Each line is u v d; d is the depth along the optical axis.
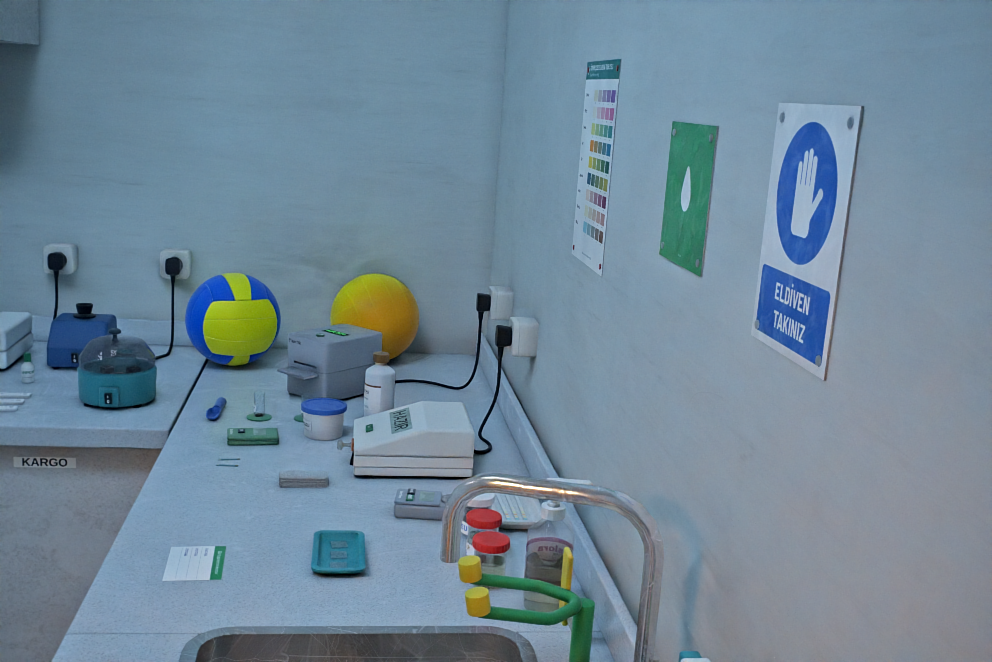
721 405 1.012
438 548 1.535
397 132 2.553
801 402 0.837
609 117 1.488
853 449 0.749
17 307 2.526
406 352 2.660
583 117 1.654
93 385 2.045
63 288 2.531
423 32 2.510
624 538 1.335
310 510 1.639
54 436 1.943
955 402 0.627
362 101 2.526
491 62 2.545
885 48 0.725
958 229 0.630
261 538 1.528
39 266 2.512
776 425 0.883
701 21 1.112
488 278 2.661
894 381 0.697
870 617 0.717
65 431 1.943
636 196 1.338
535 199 2.060
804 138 0.843
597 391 1.504
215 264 2.565
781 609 0.860
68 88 2.434
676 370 1.152
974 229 0.614
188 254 2.509
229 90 2.481
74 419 1.986
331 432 1.962
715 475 1.021
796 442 0.843
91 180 2.485
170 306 2.573
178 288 2.566
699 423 1.072
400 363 2.550
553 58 1.927
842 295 0.774
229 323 2.316
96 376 2.039
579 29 1.714
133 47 2.433
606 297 1.472
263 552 1.483
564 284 1.758
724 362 1.008
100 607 1.301
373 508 1.664
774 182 0.900
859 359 0.745
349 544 1.522
